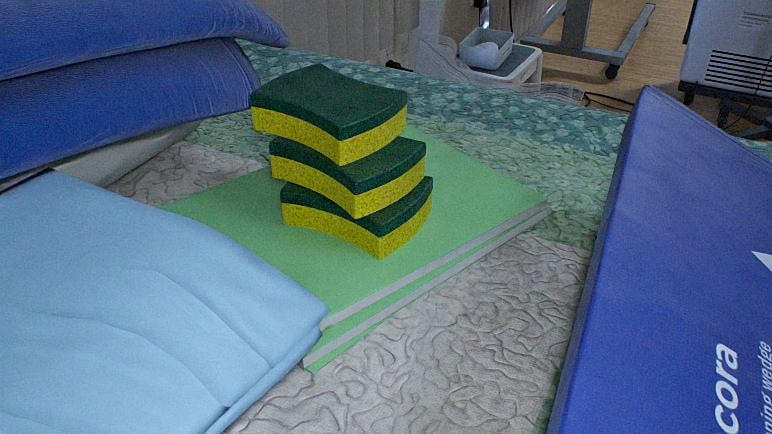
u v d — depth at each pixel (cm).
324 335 39.8
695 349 27.4
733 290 31.6
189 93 45.6
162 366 27.2
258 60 75.6
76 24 37.9
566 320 42.6
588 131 62.2
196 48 49.3
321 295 41.3
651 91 44.3
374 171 42.7
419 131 58.9
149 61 45.0
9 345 27.8
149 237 33.5
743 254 34.3
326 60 75.1
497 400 37.3
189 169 57.4
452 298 44.2
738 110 209.1
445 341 41.0
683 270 31.1
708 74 220.6
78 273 31.5
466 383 38.3
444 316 42.8
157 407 25.8
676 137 41.2
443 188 51.3
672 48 276.2
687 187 37.3
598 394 23.6
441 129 63.6
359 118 42.8
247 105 50.8
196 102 45.8
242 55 53.3
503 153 60.0
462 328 42.0
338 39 147.5
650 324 27.3
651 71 256.0
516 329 41.9
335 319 40.4
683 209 35.3
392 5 166.3
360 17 153.6
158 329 28.6
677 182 37.2
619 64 243.1
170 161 58.5
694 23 215.4
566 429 22.0
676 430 23.9
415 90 69.2
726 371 27.3
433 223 47.6
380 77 71.5
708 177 39.1
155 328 28.6
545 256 47.9
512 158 59.3
